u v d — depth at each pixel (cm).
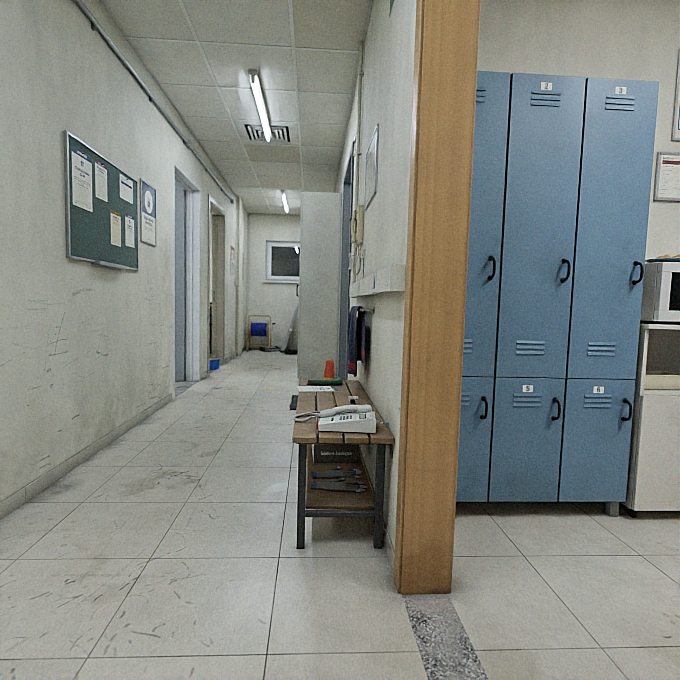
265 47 301.9
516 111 181.5
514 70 221.5
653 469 195.4
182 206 491.2
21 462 197.3
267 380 531.1
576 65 223.1
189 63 324.9
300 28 280.0
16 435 193.5
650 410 193.1
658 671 115.1
